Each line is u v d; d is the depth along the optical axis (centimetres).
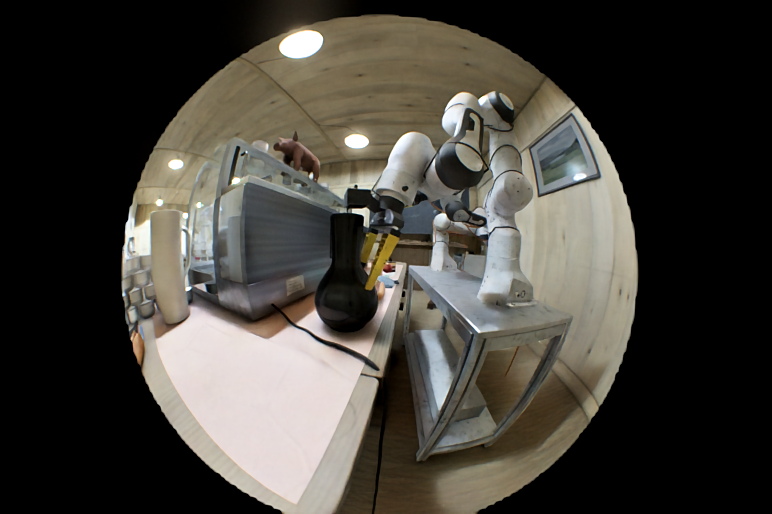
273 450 6.9
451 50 37.1
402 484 27.2
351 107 142.1
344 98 123.9
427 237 313.1
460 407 29.3
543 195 95.9
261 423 9.5
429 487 23.8
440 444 38.4
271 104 106.7
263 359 19.9
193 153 120.3
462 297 46.5
